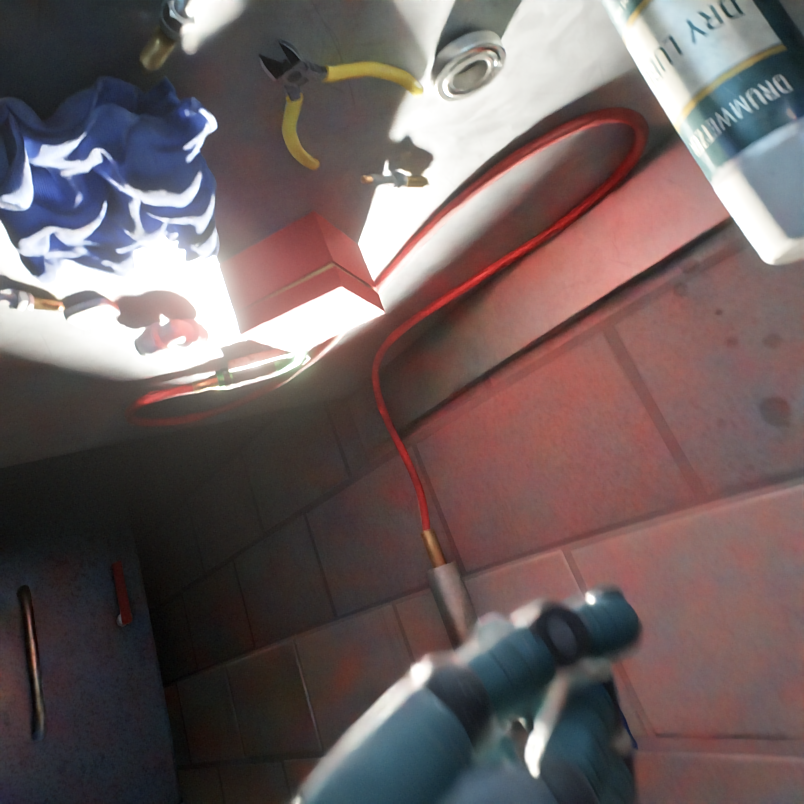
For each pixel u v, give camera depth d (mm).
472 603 1001
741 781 743
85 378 737
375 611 1228
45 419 802
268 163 502
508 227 764
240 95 430
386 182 558
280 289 580
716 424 712
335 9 396
